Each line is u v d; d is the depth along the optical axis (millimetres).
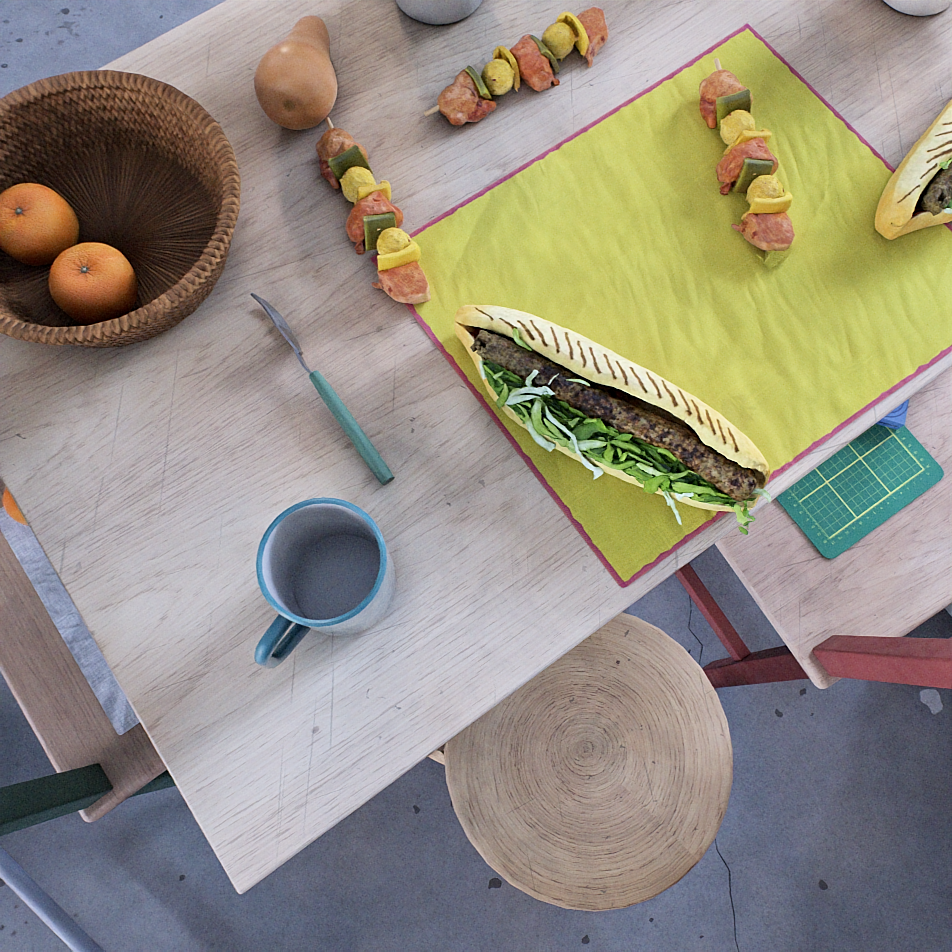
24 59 1641
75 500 621
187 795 562
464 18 748
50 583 891
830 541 901
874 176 699
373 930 1201
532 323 608
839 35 742
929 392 953
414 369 650
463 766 841
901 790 1254
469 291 669
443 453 631
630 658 872
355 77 730
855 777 1259
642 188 696
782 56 736
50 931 1201
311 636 592
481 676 584
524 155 707
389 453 631
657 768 842
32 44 1652
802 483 920
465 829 827
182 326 661
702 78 728
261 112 719
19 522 877
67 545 611
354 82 728
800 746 1272
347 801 560
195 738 572
